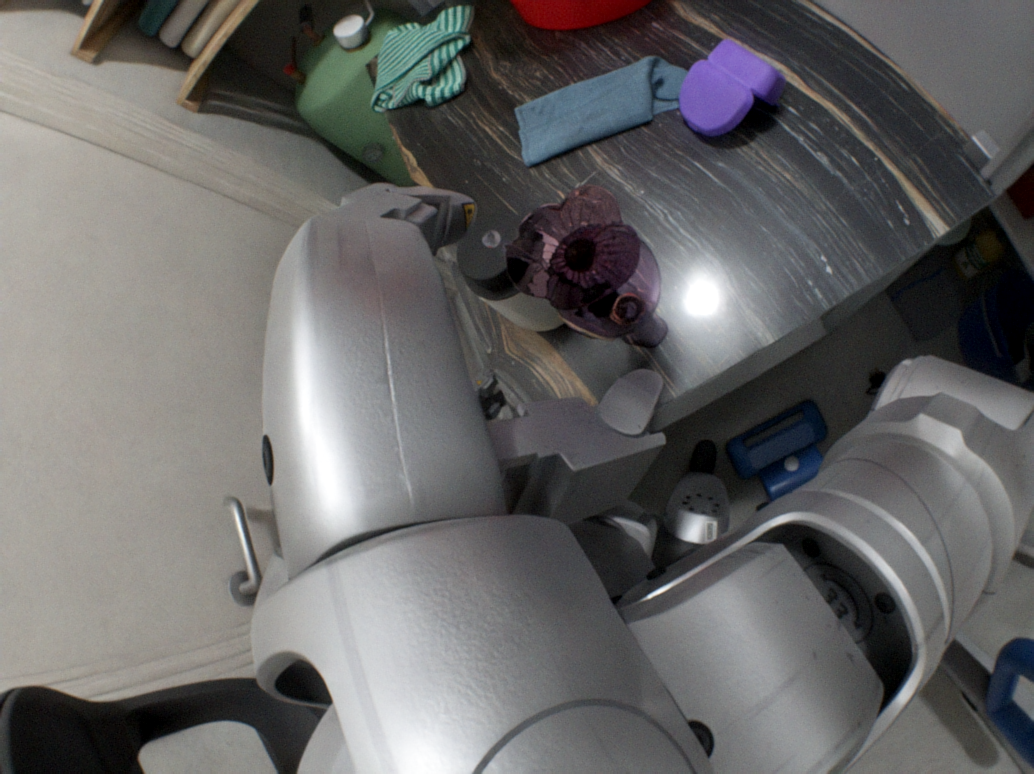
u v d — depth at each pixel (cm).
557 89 41.4
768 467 97.5
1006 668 11.3
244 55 81.0
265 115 85.1
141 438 40.2
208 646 32.5
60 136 32.3
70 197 35.1
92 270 38.4
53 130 30.7
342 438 5.2
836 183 27.7
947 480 5.5
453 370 6.7
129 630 27.6
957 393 8.6
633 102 34.9
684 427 115.5
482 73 47.0
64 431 29.7
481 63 47.4
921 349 84.0
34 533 21.8
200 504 44.9
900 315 87.4
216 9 48.8
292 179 87.1
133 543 33.4
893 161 24.8
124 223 45.3
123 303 43.0
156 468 40.8
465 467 5.9
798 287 29.4
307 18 70.6
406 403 5.9
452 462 5.8
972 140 18.7
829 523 5.9
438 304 7.3
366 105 84.3
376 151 98.5
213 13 49.3
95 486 31.6
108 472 33.9
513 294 29.8
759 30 30.7
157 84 50.6
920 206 23.8
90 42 31.2
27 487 22.8
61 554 24.1
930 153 22.8
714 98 29.3
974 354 70.0
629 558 30.6
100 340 38.0
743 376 89.2
